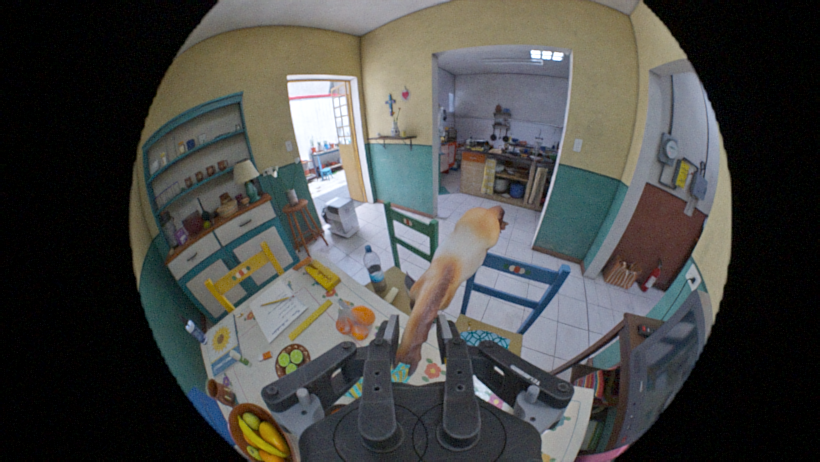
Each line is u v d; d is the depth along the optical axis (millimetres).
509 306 1305
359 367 75
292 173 1681
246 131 989
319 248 1961
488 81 3786
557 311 1194
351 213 2117
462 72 3821
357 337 431
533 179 2634
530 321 654
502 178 2956
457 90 4313
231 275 468
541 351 941
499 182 2969
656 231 954
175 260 455
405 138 1882
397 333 114
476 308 1316
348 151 2640
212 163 866
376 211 2767
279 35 891
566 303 1242
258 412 158
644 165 781
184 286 513
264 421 151
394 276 1077
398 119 2063
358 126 2349
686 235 671
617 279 1244
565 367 635
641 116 686
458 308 1325
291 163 1637
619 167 1043
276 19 695
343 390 63
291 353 359
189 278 574
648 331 272
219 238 849
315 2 720
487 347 83
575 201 1415
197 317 670
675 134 529
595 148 1118
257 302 503
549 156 2518
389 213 947
